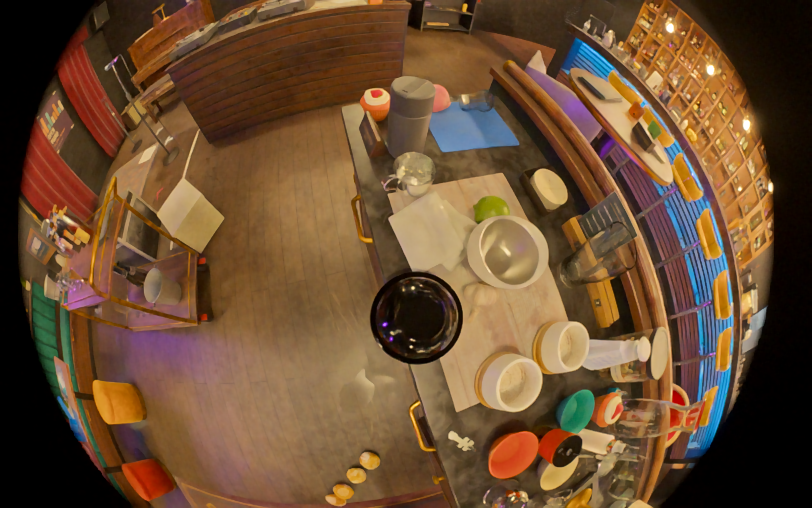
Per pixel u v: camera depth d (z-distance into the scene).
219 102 1.370
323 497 0.701
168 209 1.034
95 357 0.614
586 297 0.385
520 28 3.219
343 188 1.515
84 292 0.314
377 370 1.085
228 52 1.051
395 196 0.448
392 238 0.414
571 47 1.716
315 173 1.555
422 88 0.352
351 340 1.142
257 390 0.964
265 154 1.615
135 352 0.846
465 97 0.541
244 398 0.929
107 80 0.958
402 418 0.980
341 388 1.030
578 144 0.462
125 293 1.013
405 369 1.001
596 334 0.350
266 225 1.373
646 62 1.708
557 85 1.161
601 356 0.266
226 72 1.182
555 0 2.413
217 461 0.674
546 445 0.215
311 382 1.027
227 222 1.361
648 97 1.067
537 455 0.249
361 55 1.500
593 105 0.470
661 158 0.416
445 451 0.266
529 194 0.469
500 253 0.409
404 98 0.341
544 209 0.436
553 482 0.192
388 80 1.788
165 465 0.457
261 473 0.715
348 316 1.193
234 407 0.891
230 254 1.273
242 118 1.612
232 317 1.118
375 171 0.472
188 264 0.986
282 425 0.896
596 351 0.278
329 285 1.254
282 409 0.939
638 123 0.427
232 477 0.641
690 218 0.993
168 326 0.862
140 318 0.830
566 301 0.380
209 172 1.528
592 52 1.573
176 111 1.944
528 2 2.596
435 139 0.519
